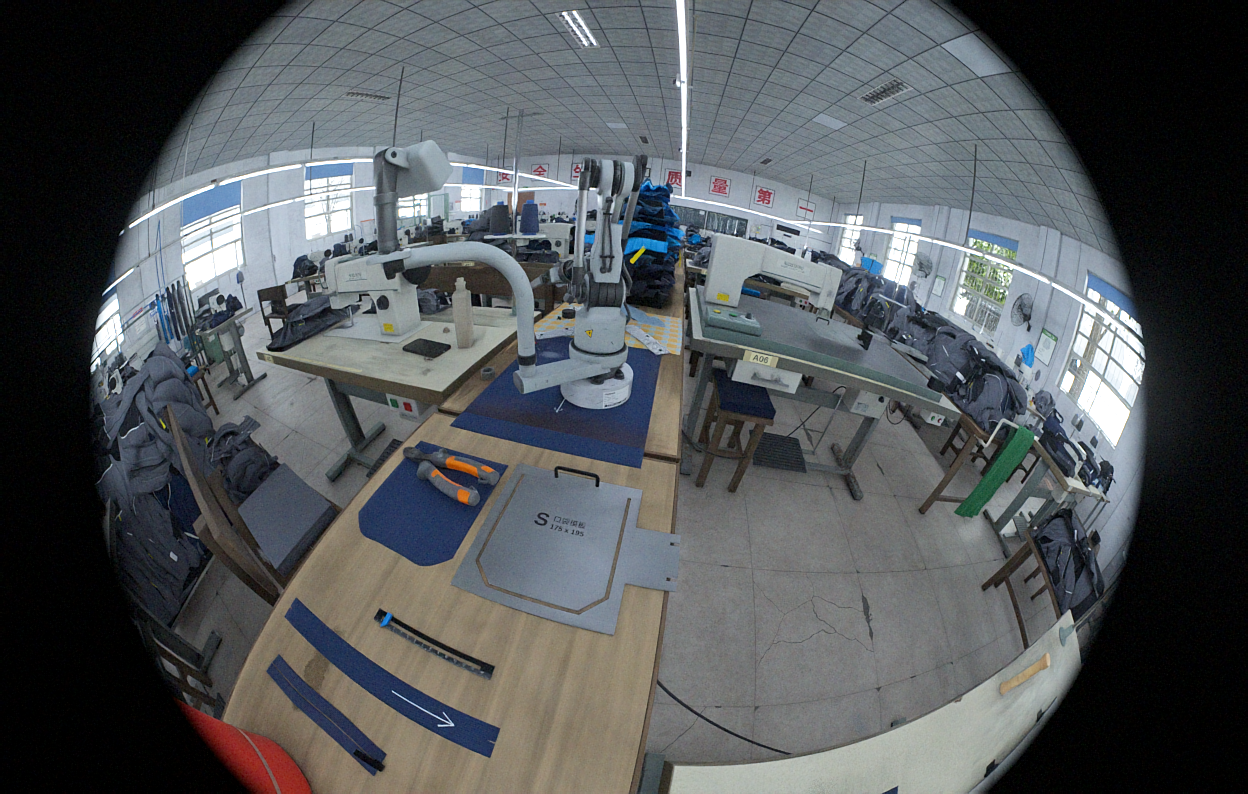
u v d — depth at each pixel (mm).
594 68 3253
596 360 555
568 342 842
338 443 1384
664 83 3685
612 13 1634
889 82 1333
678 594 1014
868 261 4020
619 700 215
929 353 1444
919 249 5475
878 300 2065
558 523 381
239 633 377
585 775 148
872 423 1391
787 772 133
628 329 937
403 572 287
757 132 5297
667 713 656
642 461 494
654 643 268
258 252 3439
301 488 586
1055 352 1533
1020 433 742
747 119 4653
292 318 778
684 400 2094
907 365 1054
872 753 117
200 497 178
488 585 301
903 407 2388
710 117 5088
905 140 2474
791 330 1084
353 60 1231
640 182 415
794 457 1540
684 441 1668
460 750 146
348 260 706
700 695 703
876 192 6141
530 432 524
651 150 9525
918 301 2689
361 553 289
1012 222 1919
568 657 248
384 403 1107
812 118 3493
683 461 1539
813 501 1416
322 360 676
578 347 567
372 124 3819
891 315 2001
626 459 494
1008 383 832
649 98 4521
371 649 201
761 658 796
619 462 487
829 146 4505
